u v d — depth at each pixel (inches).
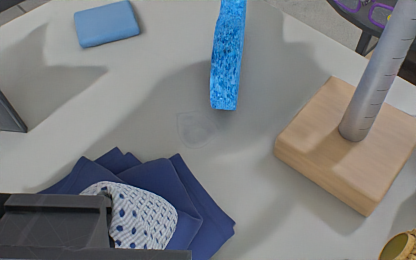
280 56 15.84
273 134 13.51
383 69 9.35
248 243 11.23
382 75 9.49
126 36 16.89
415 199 11.78
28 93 15.33
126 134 13.85
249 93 14.72
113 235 6.75
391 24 8.53
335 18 71.16
